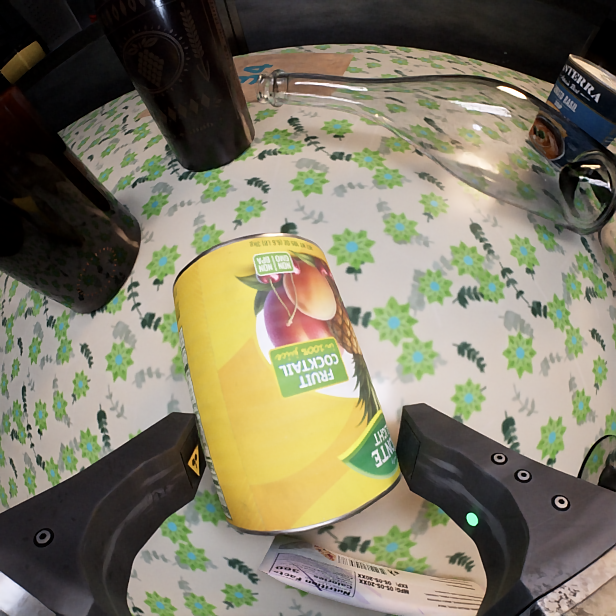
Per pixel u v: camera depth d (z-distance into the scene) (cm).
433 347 15.1
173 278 18.7
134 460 6.1
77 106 41.1
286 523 6.6
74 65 30.6
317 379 8.4
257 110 24.8
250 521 7.0
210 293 9.4
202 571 11.6
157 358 16.9
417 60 27.7
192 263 10.2
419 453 7.5
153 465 6.4
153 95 13.8
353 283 16.9
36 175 9.1
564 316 14.1
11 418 16.6
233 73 15.7
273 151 21.9
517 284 15.5
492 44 29.1
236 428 7.9
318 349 8.9
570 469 10.5
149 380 16.4
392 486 7.8
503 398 13.3
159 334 17.4
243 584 11.2
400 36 33.7
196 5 8.9
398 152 20.4
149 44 9.8
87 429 15.7
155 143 25.6
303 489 6.9
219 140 19.4
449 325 15.3
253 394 8.0
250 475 7.4
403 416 9.2
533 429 12.2
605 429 10.6
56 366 17.8
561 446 11.3
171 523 13.0
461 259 16.6
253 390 8.1
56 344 18.5
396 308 16.1
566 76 11.3
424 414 8.5
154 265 19.4
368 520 12.2
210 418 8.5
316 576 8.5
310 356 8.7
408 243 17.4
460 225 17.4
